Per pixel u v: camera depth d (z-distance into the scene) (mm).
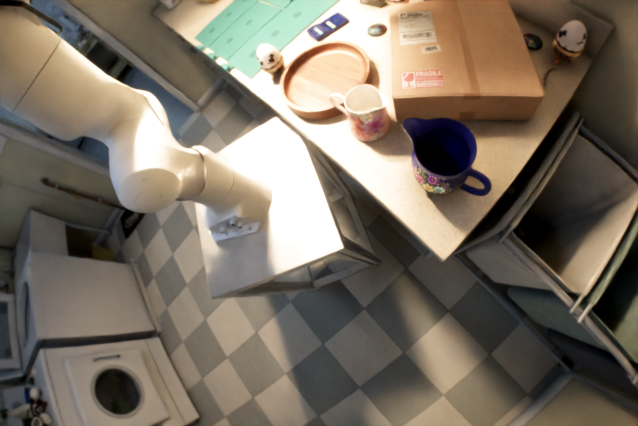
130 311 1640
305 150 650
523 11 435
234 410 1348
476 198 412
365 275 1318
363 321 1255
